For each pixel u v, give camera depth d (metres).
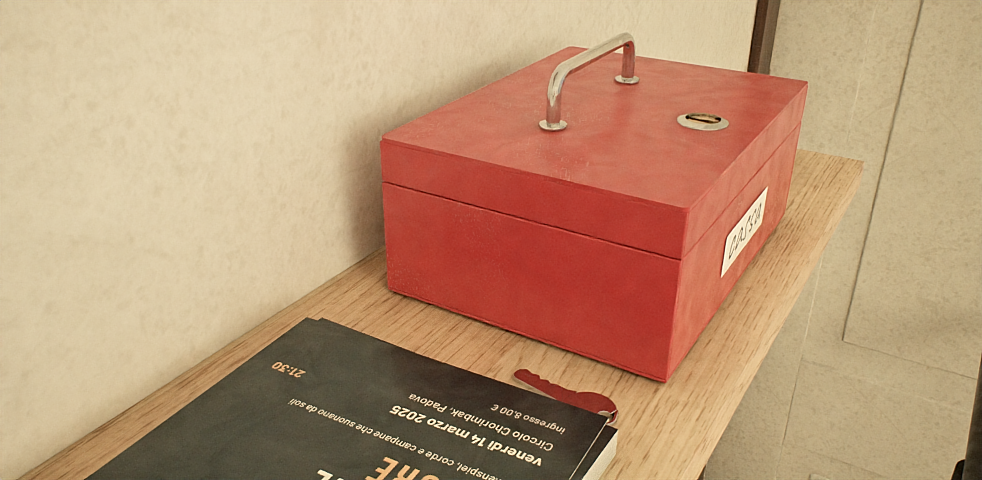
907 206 1.133
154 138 0.328
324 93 0.406
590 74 0.485
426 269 0.410
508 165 0.361
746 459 1.427
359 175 0.445
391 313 0.414
